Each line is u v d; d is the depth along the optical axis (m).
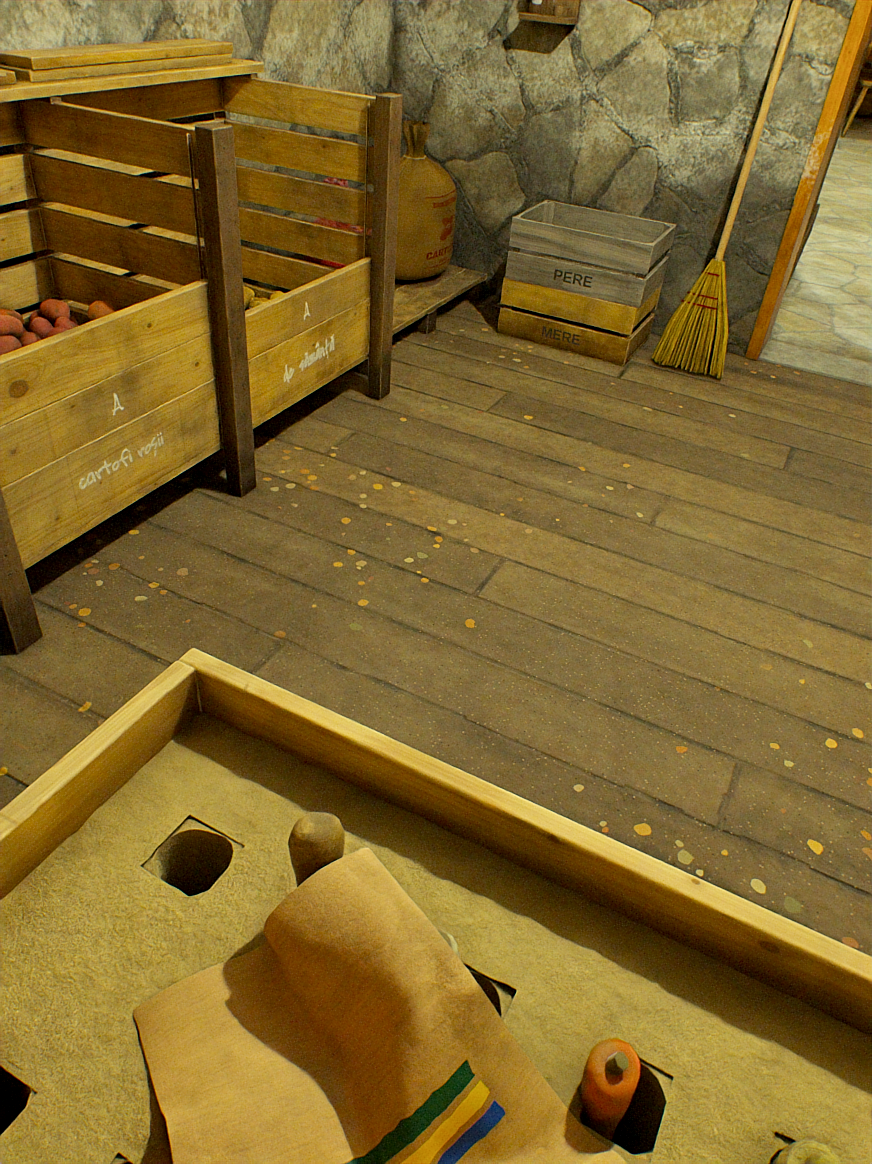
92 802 0.566
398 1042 0.421
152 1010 0.466
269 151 2.245
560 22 2.618
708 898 0.500
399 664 1.584
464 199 3.171
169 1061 0.445
